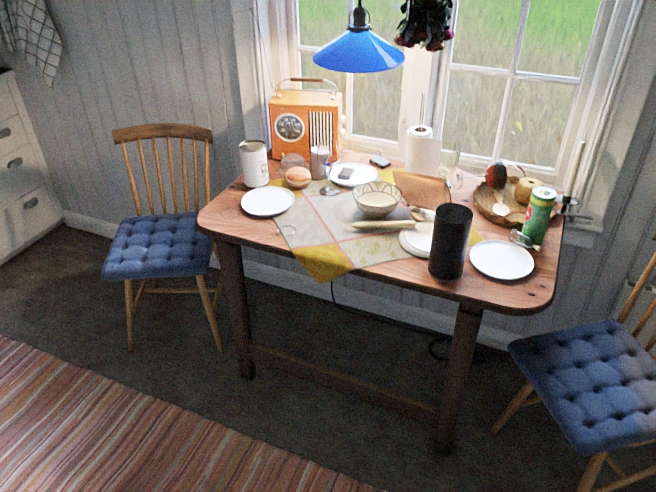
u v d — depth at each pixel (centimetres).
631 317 187.3
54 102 255.9
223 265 182.5
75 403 207.9
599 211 176.7
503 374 217.2
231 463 186.7
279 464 186.2
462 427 197.7
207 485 180.4
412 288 149.4
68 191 291.3
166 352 229.1
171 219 221.3
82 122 255.9
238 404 207.2
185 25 202.6
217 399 209.2
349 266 154.5
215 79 211.0
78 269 275.4
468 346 155.1
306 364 196.4
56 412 204.7
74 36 227.8
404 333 236.2
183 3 197.7
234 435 195.6
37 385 215.1
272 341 233.4
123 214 283.0
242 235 168.0
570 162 183.2
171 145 240.7
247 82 204.0
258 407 205.9
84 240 295.8
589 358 157.8
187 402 208.2
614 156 165.2
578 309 202.9
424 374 217.8
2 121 256.5
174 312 248.8
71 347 232.1
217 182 242.1
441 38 160.9
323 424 199.5
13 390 213.3
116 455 189.8
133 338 227.2
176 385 214.9
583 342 162.9
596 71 164.8
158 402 207.8
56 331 240.0
